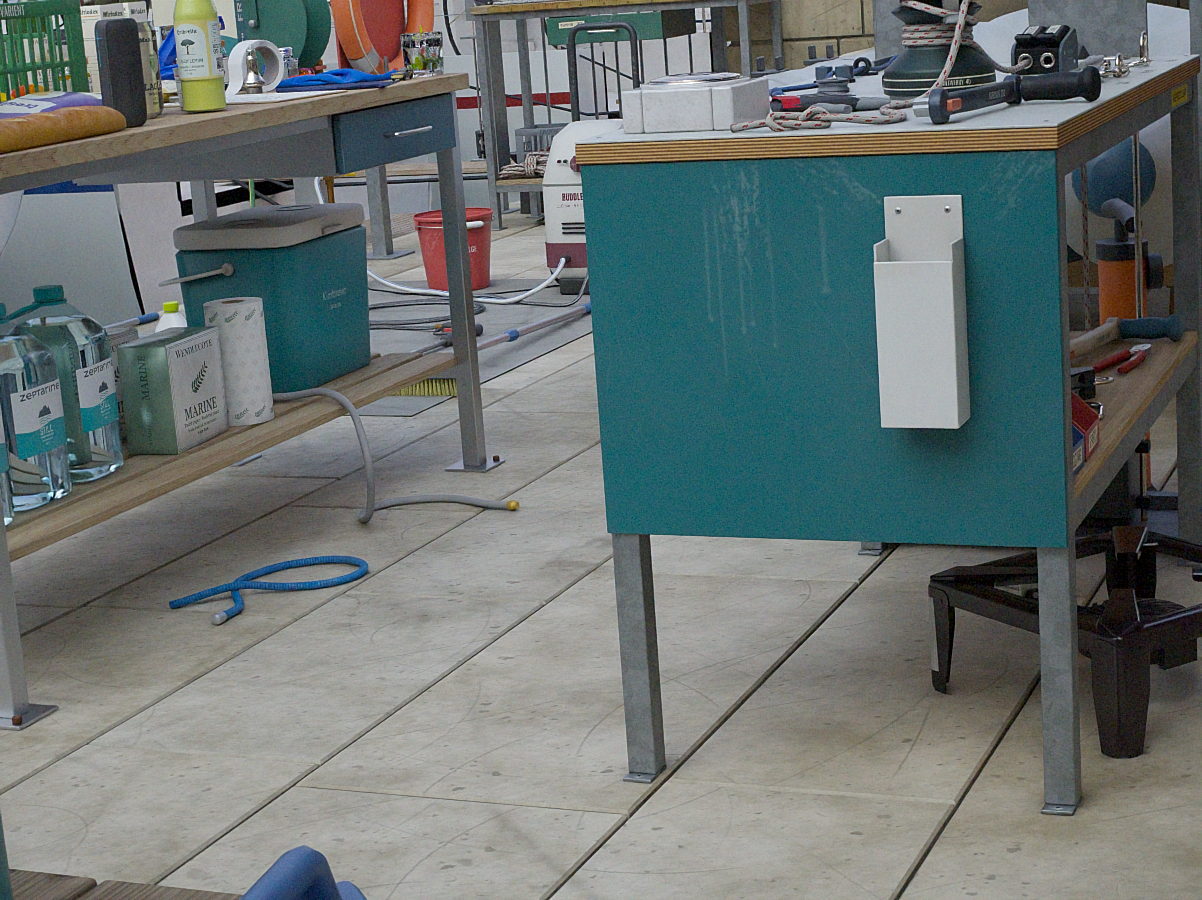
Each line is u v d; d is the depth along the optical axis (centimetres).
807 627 363.0
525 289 746.4
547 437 520.0
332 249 466.7
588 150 283.4
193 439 413.0
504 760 312.9
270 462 515.1
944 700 324.1
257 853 286.3
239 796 306.5
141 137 368.8
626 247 284.9
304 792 306.5
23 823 302.0
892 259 271.7
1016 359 269.2
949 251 263.4
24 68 395.9
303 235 454.7
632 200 283.1
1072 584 275.4
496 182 918.3
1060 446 269.5
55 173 351.7
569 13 890.0
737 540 418.8
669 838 281.4
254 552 435.9
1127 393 328.5
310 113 419.1
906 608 369.4
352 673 356.6
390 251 864.8
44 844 294.0
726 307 281.6
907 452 277.0
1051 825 276.4
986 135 264.0
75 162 352.3
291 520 459.3
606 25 731.0
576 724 325.4
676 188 280.6
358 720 334.1
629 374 288.7
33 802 309.6
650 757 301.5
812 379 279.5
